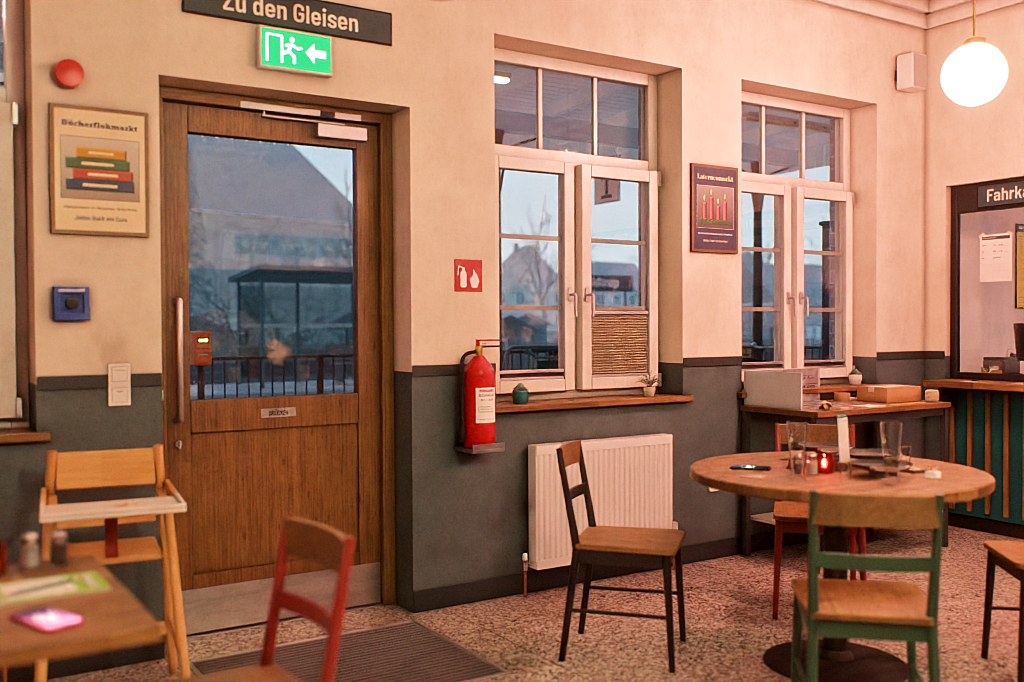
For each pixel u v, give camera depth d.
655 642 4.060
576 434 4.981
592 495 4.920
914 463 3.939
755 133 11.725
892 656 3.827
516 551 4.794
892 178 6.322
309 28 4.175
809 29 5.880
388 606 4.600
